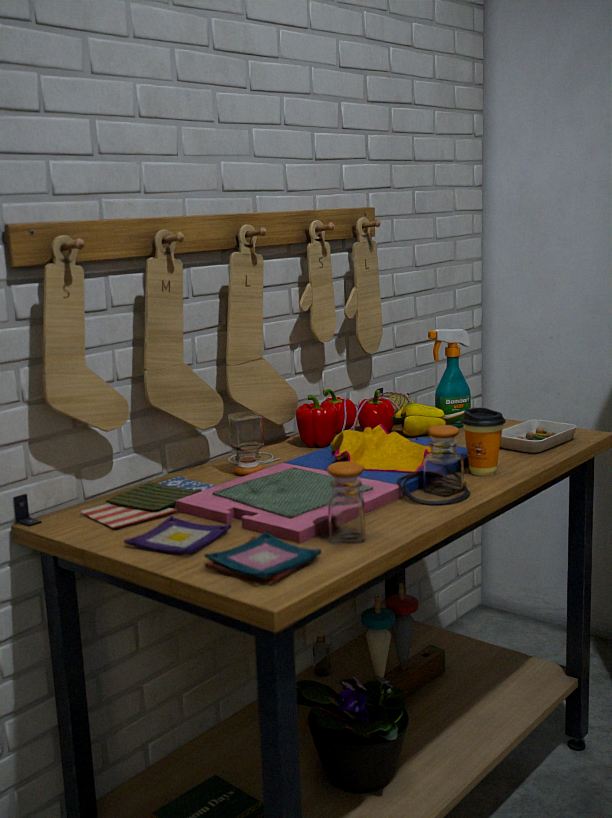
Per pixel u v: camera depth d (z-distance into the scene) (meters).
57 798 1.716
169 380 1.730
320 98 2.063
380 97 2.224
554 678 2.100
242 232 1.844
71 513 1.611
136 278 1.719
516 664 2.168
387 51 2.226
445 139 2.461
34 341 1.567
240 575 1.307
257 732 1.932
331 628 2.310
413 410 2.009
